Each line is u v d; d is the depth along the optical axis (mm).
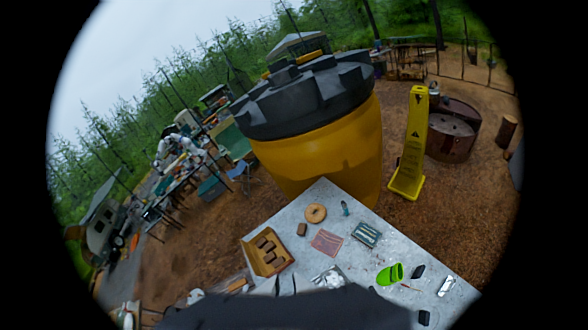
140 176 11674
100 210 2292
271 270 405
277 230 533
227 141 2490
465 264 301
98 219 2032
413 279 197
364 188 802
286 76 470
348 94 468
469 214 487
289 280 358
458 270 315
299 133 587
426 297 138
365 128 579
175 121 6606
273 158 710
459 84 1413
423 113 559
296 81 448
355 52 581
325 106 477
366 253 327
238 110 858
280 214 590
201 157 1905
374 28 5524
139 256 1805
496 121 571
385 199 1063
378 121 640
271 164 763
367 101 559
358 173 702
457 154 758
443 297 106
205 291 593
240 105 835
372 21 5261
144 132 16611
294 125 535
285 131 561
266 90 602
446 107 911
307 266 376
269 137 613
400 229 810
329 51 7194
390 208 980
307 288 81
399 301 175
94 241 1452
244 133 733
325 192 576
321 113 498
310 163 639
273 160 720
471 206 505
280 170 755
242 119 602
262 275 361
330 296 50
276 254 449
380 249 314
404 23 5887
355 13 9196
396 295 192
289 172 728
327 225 462
